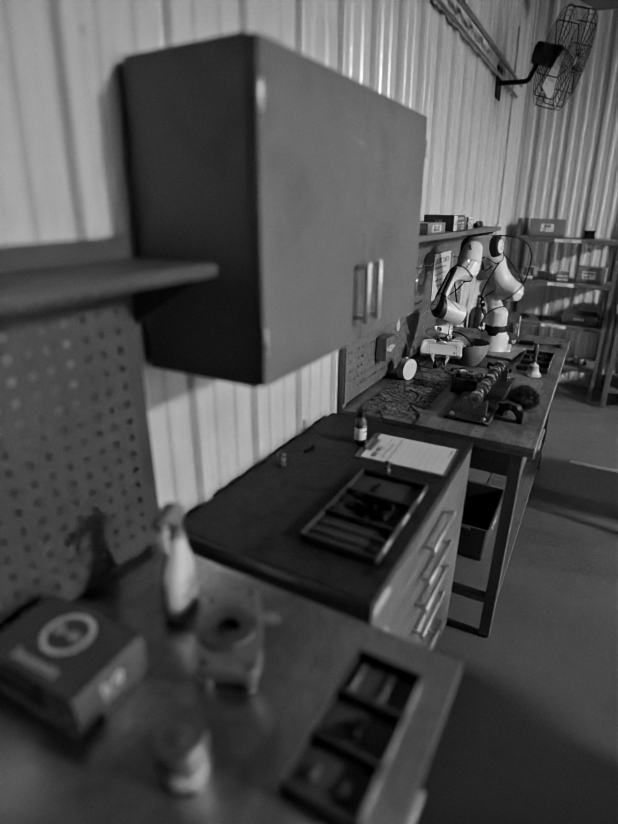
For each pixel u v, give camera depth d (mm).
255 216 884
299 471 1564
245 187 873
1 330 788
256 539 1242
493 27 3155
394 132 1310
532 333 5226
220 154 876
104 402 995
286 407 1725
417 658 911
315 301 1108
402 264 1543
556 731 1700
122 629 850
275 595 1061
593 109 4366
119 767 718
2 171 789
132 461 1090
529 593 2345
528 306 5166
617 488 3240
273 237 924
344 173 1114
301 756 737
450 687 853
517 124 4321
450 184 2940
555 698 1823
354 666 890
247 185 870
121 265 857
